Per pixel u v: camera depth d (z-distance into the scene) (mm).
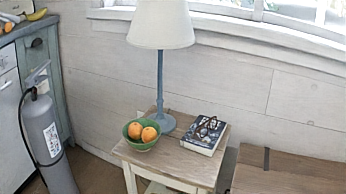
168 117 939
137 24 675
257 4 875
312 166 892
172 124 907
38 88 1048
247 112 1001
